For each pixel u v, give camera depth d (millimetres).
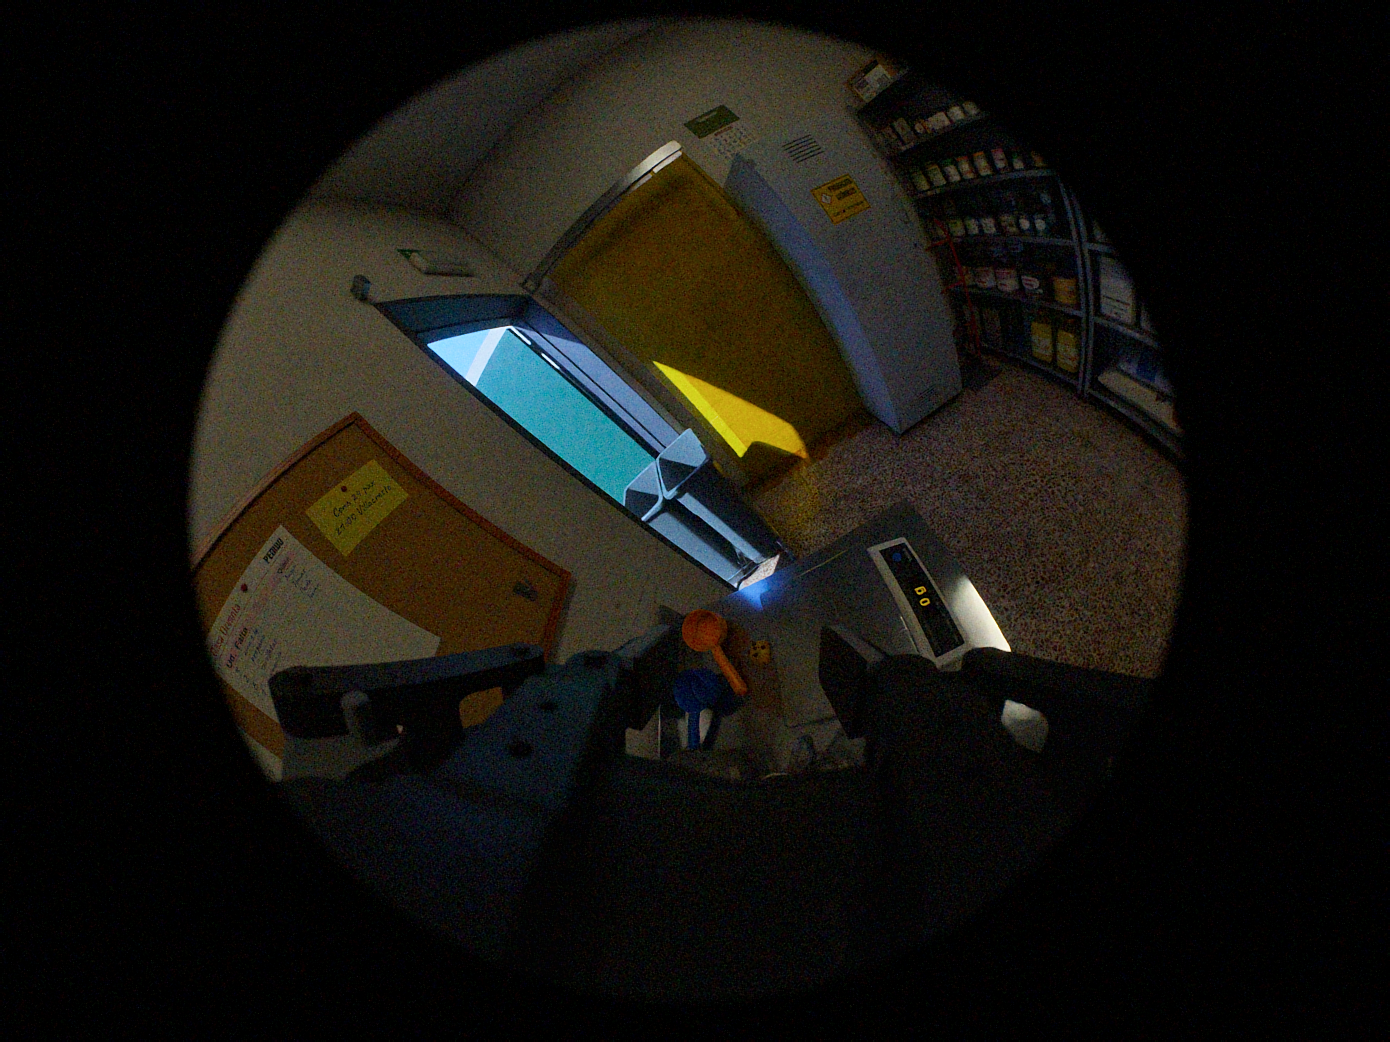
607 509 736
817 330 1386
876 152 469
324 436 176
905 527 414
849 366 1459
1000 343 884
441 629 261
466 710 226
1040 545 542
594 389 1413
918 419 1289
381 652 174
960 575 294
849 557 401
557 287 1173
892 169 519
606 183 770
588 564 578
